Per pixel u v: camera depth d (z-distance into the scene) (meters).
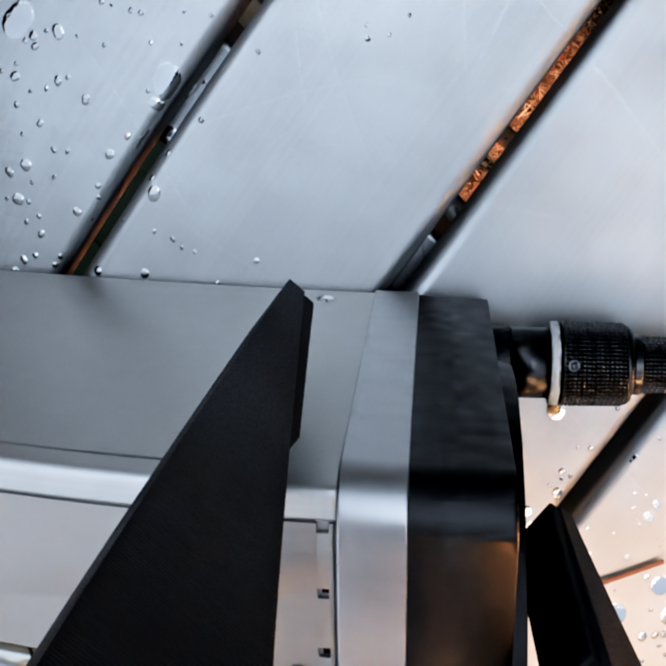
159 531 0.072
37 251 0.185
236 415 0.095
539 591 0.136
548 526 0.145
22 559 0.109
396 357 0.151
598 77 0.189
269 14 0.182
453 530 0.112
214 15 0.182
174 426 0.123
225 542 0.078
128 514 0.079
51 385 0.131
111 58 0.181
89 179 0.184
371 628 0.112
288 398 0.107
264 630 0.073
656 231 0.194
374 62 0.185
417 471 0.115
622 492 0.200
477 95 0.187
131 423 0.122
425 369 0.148
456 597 0.113
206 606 0.070
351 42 0.184
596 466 0.207
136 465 0.111
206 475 0.083
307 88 0.185
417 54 0.185
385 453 0.118
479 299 0.186
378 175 0.188
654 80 0.190
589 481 0.205
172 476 0.079
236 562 0.077
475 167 0.190
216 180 0.186
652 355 0.183
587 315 0.195
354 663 0.113
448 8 0.185
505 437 0.126
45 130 0.182
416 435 0.125
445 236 0.196
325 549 0.111
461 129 0.188
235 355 0.113
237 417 0.095
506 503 0.113
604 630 0.125
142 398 0.130
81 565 0.110
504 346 0.180
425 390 0.140
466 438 0.125
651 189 0.193
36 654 0.062
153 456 0.114
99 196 0.185
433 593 0.113
